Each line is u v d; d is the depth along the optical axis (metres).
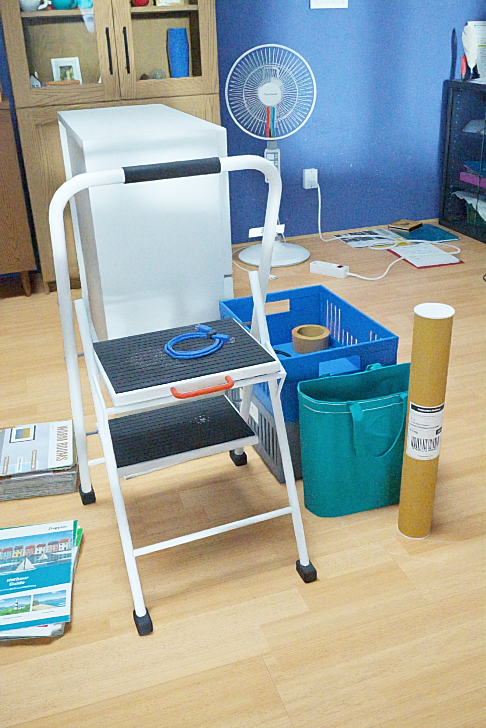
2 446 1.697
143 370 1.226
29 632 1.232
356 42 3.219
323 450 1.442
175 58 2.871
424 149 3.555
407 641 1.214
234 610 1.297
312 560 1.411
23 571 1.373
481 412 1.912
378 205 3.603
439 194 3.691
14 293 2.953
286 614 1.283
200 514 1.560
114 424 1.496
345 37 3.193
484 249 3.256
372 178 3.530
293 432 1.589
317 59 3.195
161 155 1.673
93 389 1.228
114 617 1.292
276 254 3.177
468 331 2.410
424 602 1.295
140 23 2.885
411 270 3.019
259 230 1.280
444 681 1.135
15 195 2.666
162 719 1.093
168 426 1.480
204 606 1.309
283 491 1.625
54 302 2.832
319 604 1.302
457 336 2.375
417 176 3.606
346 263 3.140
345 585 1.344
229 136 3.214
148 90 2.696
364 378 1.537
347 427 1.422
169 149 1.673
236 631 1.251
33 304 2.821
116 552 1.456
